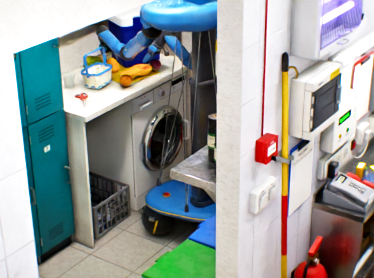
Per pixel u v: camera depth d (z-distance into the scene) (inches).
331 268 136.06
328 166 130.96
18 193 69.79
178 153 206.84
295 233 130.10
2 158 67.00
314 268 129.72
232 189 108.71
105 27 186.85
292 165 120.42
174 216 180.82
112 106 176.13
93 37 201.13
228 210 110.63
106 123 194.32
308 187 128.44
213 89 170.44
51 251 181.94
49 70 164.15
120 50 178.35
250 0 97.62
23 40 65.74
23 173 69.72
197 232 146.08
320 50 109.79
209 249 140.74
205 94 169.55
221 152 107.38
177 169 121.15
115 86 185.57
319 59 120.93
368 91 142.44
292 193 123.17
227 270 115.21
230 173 107.84
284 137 113.77
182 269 135.09
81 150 174.01
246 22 98.11
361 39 132.09
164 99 197.95
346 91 132.63
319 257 136.72
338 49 126.63
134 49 173.14
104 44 188.55
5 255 70.36
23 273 73.04
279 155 116.38
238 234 111.22
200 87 168.05
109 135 195.30
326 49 111.40
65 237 182.63
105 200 187.54
